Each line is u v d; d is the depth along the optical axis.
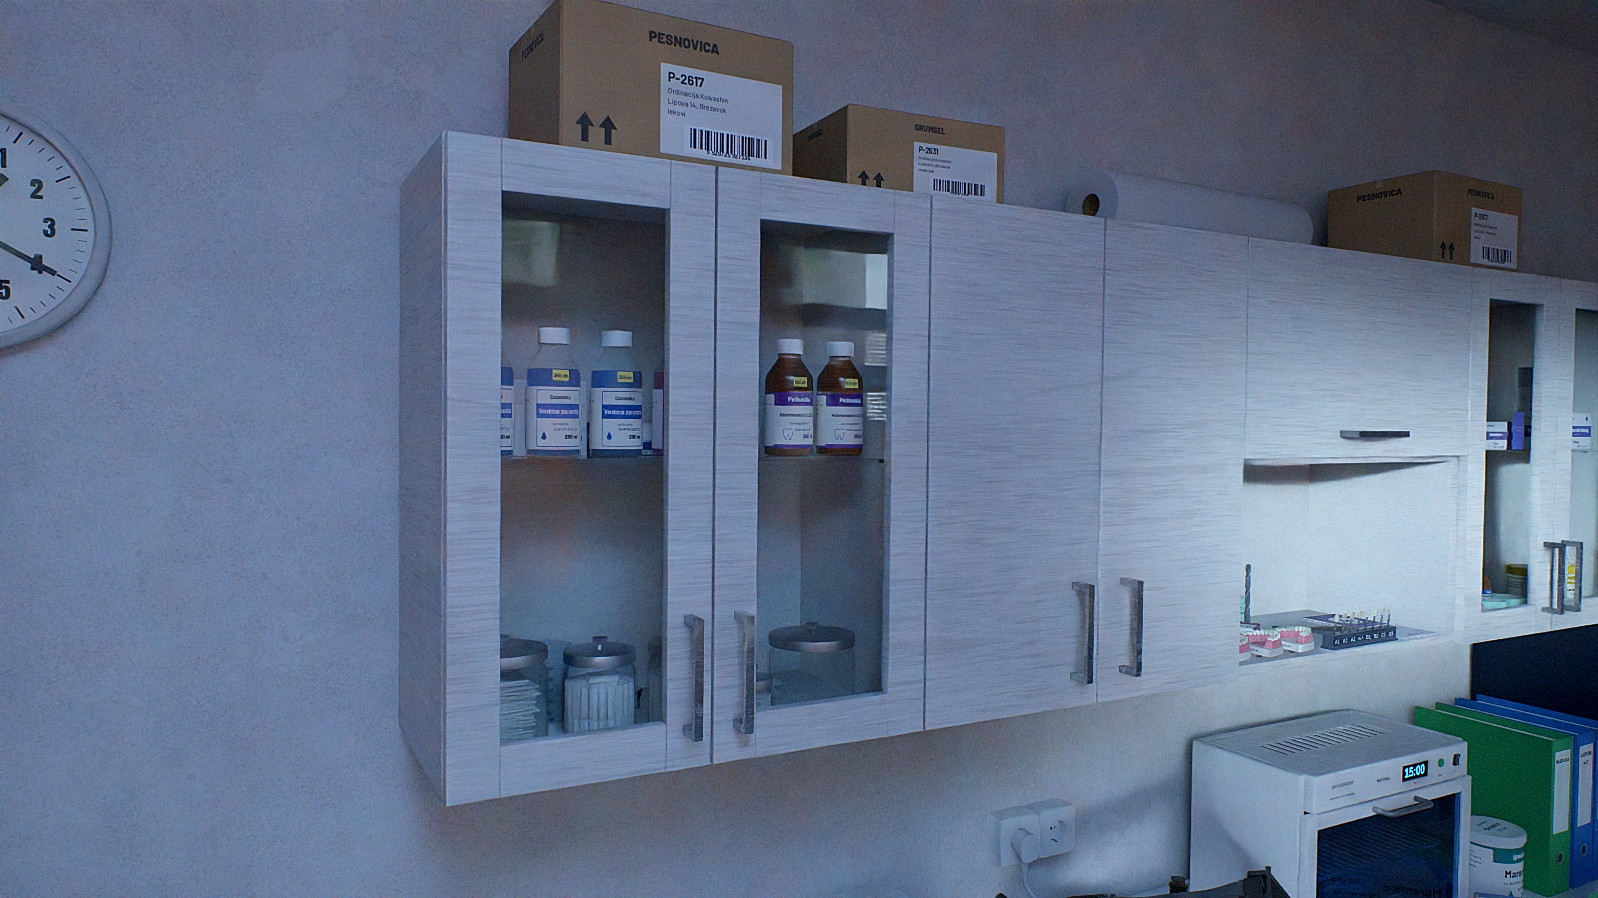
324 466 1.343
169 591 1.266
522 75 1.322
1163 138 2.023
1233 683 2.159
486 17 1.422
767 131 1.325
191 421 1.272
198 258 1.271
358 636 1.367
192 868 1.286
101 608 1.234
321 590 1.345
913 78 1.749
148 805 1.262
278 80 1.306
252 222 1.297
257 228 1.300
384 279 1.370
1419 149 2.404
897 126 1.427
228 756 1.301
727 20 1.588
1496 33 2.535
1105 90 1.950
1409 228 2.020
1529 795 2.172
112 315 1.231
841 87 1.685
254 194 1.297
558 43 1.197
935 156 1.454
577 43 1.200
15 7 1.180
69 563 1.218
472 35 1.414
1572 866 2.183
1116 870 2.018
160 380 1.256
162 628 1.264
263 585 1.314
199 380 1.275
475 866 1.446
